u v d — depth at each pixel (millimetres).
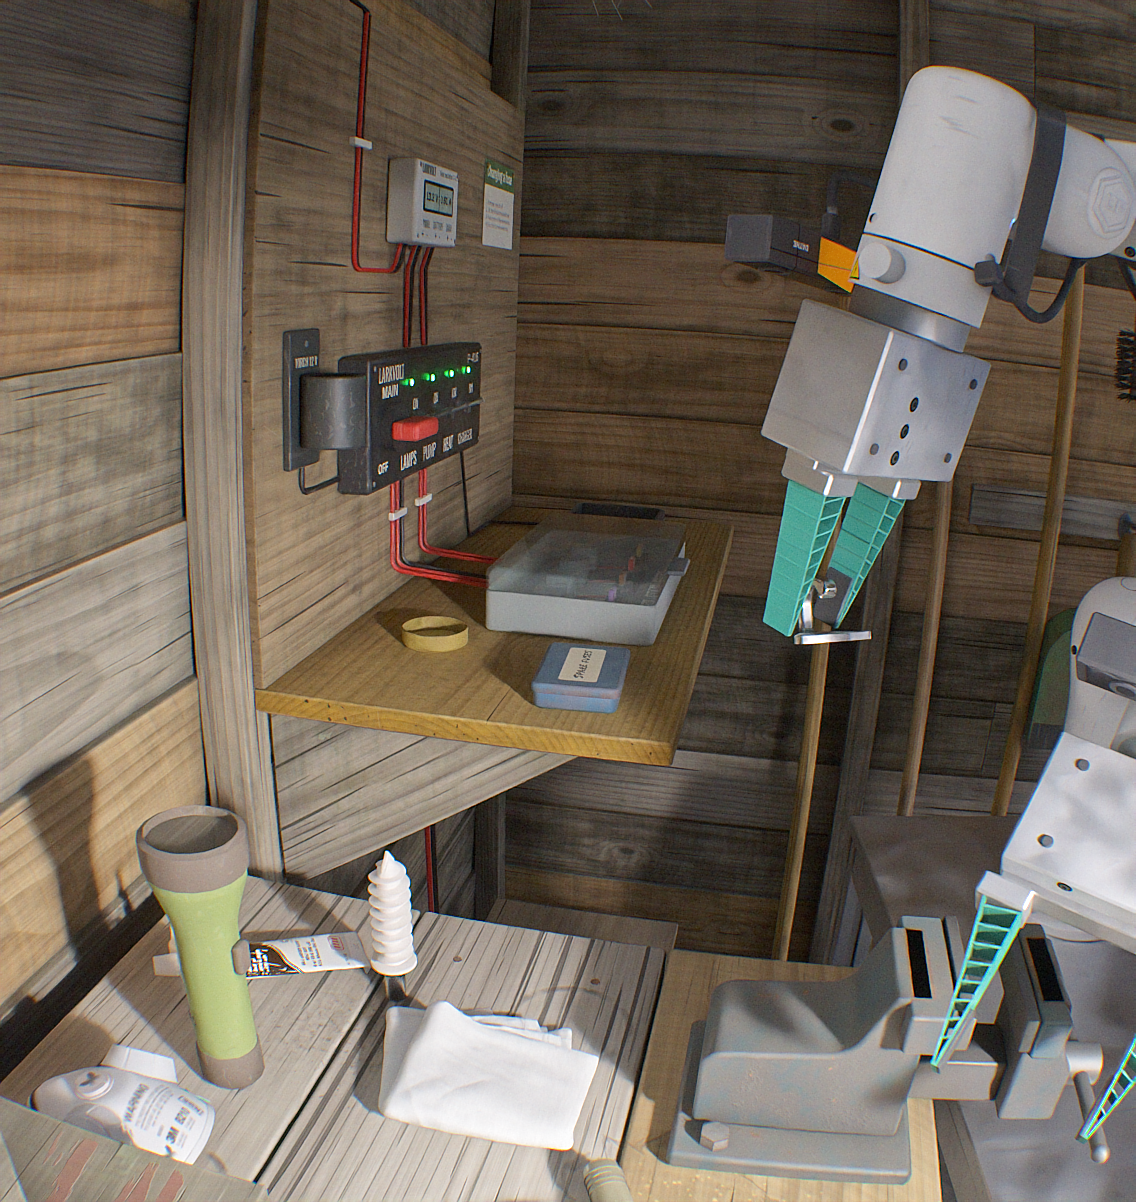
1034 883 451
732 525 1556
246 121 717
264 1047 589
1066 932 799
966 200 459
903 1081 498
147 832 514
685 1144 513
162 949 675
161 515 777
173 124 696
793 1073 509
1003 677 1586
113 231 648
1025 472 1488
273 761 1001
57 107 559
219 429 773
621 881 1820
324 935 699
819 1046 510
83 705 689
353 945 693
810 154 1428
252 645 842
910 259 476
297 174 793
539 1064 574
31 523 613
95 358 663
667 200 1489
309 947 678
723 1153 505
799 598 548
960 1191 580
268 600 846
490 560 1197
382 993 656
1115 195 475
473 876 1814
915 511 1546
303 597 914
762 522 1594
